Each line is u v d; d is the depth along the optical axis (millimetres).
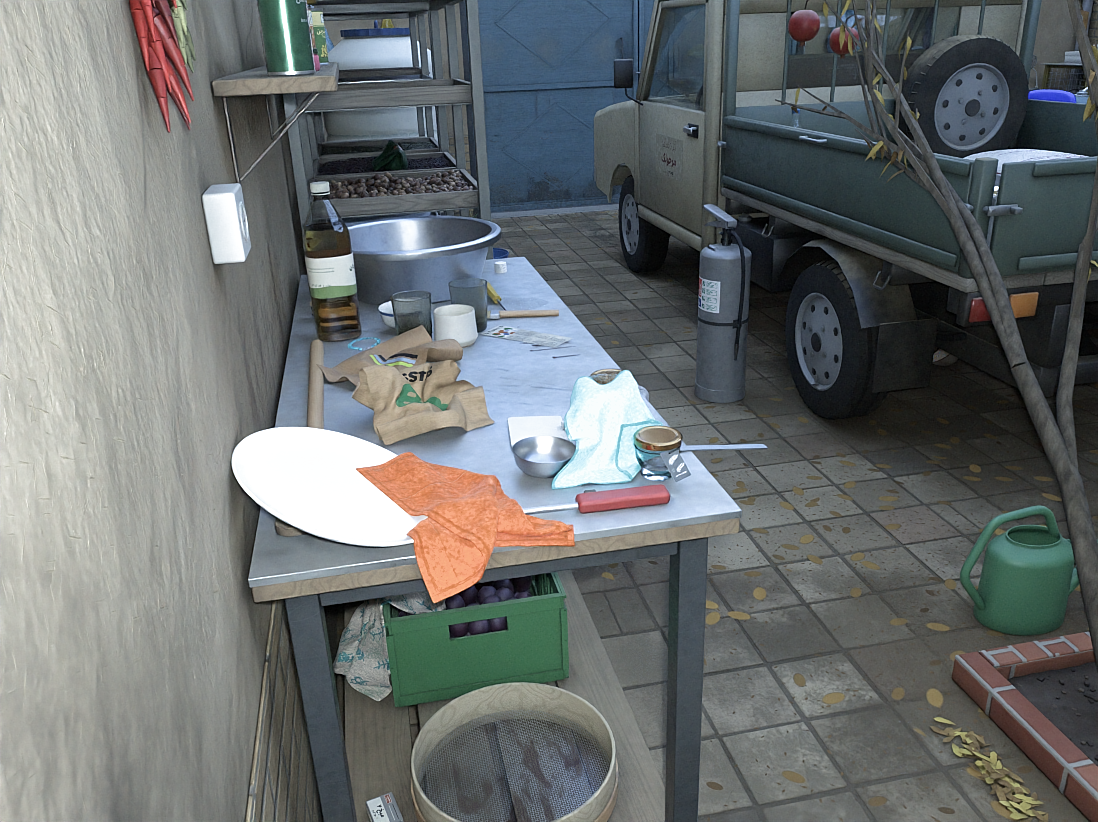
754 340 4396
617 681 1774
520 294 2133
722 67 4004
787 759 1875
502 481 1238
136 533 646
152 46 827
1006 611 2209
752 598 2408
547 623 1721
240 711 950
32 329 494
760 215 4296
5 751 404
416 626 1658
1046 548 2165
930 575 2481
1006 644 2194
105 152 680
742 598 2410
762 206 3724
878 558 2569
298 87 1264
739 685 2091
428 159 3427
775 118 4043
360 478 1169
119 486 619
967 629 2254
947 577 2469
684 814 1364
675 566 1208
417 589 1126
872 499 2888
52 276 535
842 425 3427
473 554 1075
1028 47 4155
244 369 1257
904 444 3254
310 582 1051
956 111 4028
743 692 2068
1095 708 1942
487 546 1064
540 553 1103
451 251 1992
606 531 1110
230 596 967
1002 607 2211
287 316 1981
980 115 4059
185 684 735
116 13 763
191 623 779
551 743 1625
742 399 3702
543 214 7695
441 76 3365
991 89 4030
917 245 2687
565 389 1551
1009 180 2387
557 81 7360
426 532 1077
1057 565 2154
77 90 627
